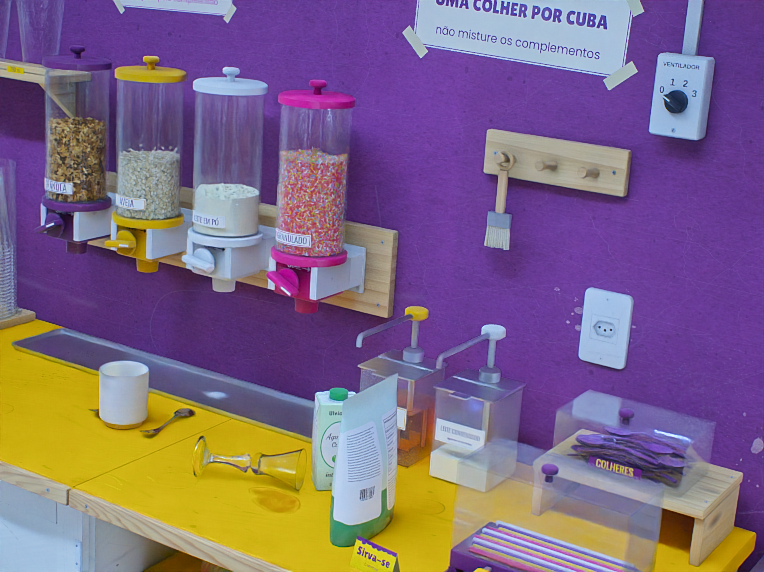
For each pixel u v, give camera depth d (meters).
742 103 1.858
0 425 2.156
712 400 1.968
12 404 2.249
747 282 1.904
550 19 1.990
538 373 2.121
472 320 2.170
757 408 1.932
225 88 2.142
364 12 2.170
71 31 2.539
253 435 2.184
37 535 2.056
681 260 1.952
